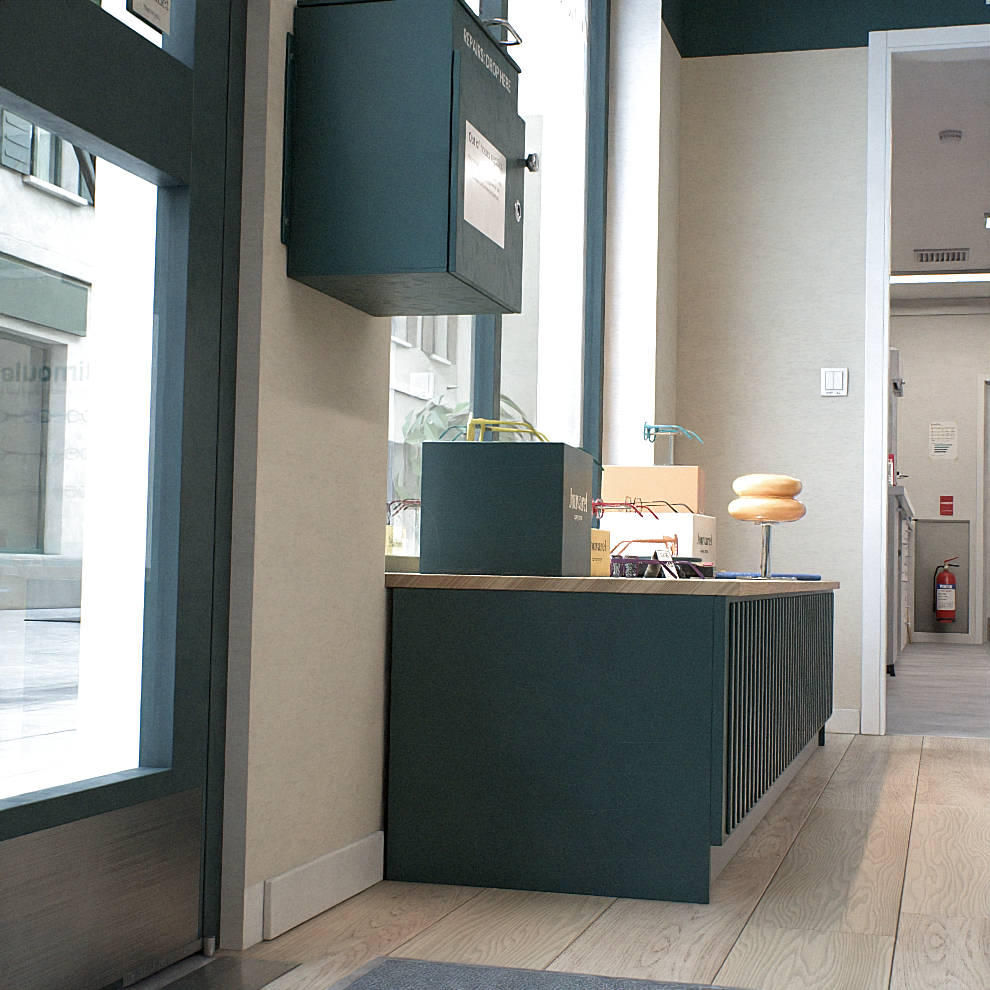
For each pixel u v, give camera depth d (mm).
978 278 11803
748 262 5228
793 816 3286
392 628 2579
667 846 2406
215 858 2029
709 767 2396
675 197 5222
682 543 4031
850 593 5089
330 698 2321
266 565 2098
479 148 2190
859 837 3035
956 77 7211
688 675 2411
